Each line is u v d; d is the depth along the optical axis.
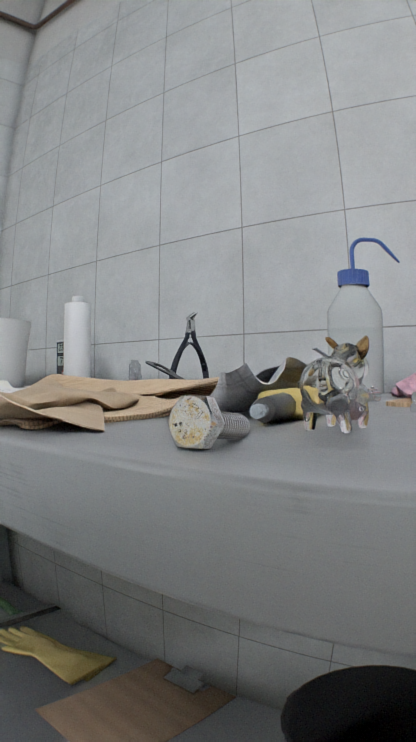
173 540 0.121
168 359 0.943
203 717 0.707
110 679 0.834
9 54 1.320
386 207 0.671
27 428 0.196
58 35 1.285
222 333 0.864
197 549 0.116
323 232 0.740
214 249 0.875
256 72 0.809
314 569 0.096
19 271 1.299
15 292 1.308
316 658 0.729
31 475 0.162
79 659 0.884
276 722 0.683
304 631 0.096
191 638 0.906
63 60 1.241
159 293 0.958
